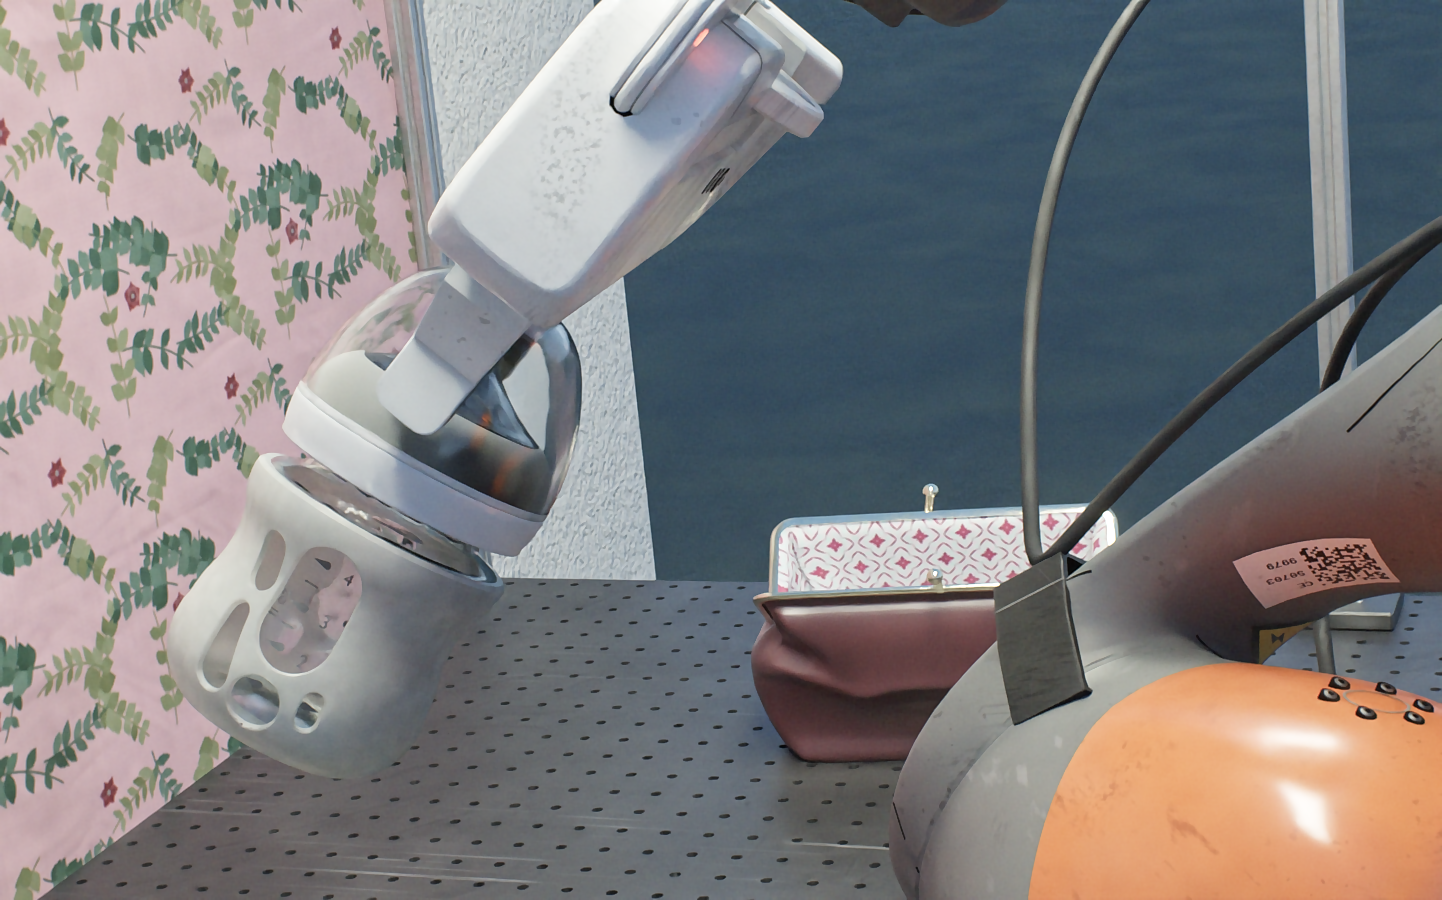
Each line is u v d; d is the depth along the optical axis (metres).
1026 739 0.639
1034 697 0.646
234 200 1.627
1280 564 0.661
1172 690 0.625
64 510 1.460
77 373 1.472
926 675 1.471
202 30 1.594
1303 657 1.607
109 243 1.502
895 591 1.459
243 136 1.637
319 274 1.724
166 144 1.557
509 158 0.550
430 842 1.458
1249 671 0.633
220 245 1.611
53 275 1.452
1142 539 0.660
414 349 0.612
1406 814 0.570
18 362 1.422
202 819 1.524
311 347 1.714
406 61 1.818
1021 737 0.641
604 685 1.676
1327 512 0.645
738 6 0.572
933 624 1.462
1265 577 0.665
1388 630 1.637
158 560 1.547
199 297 1.589
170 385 1.559
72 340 1.468
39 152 1.440
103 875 1.459
